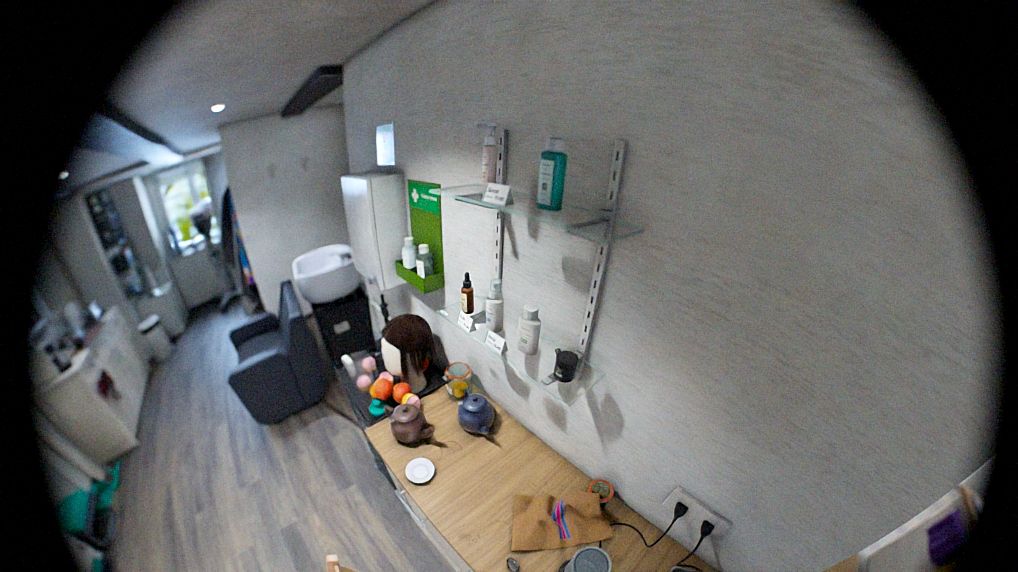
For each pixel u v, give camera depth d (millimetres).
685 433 616
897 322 244
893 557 921
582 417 847
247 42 476
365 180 904
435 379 1345
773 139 289
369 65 858
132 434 1441
